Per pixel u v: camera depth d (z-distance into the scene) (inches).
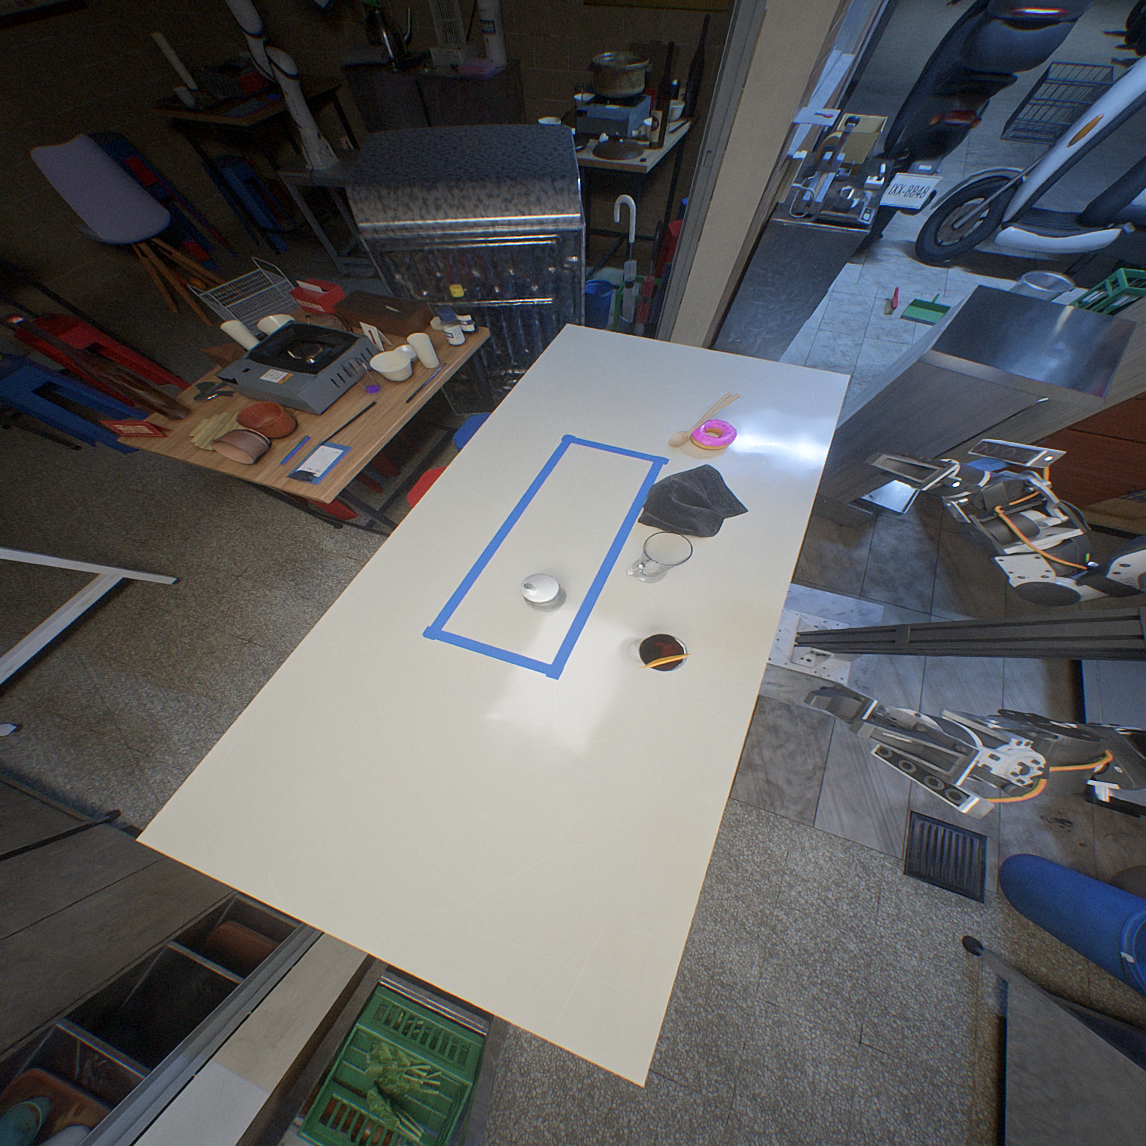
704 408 31.36
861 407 41.04
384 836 18.77
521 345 56.24
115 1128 21.06
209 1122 21.35
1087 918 34.12
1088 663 46.15
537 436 30.31
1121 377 40.22
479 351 57.01
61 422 62.34
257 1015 26.88
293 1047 25.76
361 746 20.58
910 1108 34.42
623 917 17.27
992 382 32.79
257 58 62.96
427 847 18.54
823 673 33.90
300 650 22.97
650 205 85.45
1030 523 17.35
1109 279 73.48
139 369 74.85
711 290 46.98
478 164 39.31
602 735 20.61
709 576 24.67
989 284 90.19
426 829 18.87
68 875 35.56
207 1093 22.42
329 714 21.33
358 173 38.86
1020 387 32.09
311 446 34.09
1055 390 31.08
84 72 75.82
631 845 18.44
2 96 69.69
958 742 10.83
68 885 34.67
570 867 18.10
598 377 33.25
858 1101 34.67
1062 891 36.66
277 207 106.35
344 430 34.89
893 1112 34.34
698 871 17.95
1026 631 16.97
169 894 36.80
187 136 77.87
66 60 73.58
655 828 18.73
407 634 23.30
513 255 43.36
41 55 71.17
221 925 37.30
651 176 80.37
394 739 20.70
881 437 42.93
